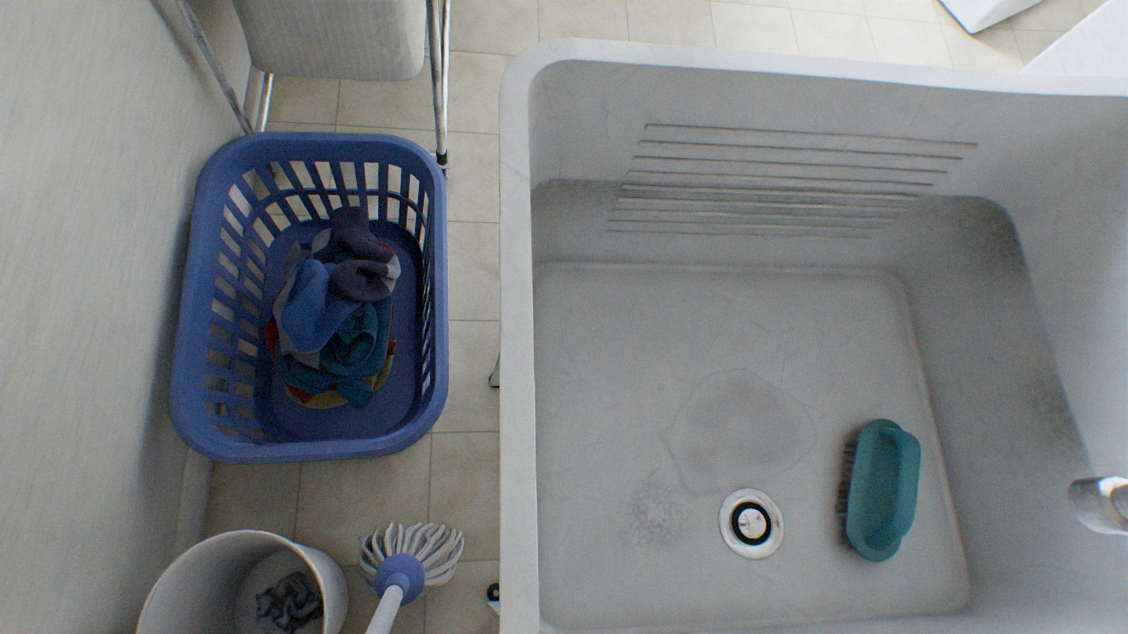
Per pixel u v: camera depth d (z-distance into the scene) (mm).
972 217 705
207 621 962
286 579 1072
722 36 1658
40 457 692
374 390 1203
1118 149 573
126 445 865
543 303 753
